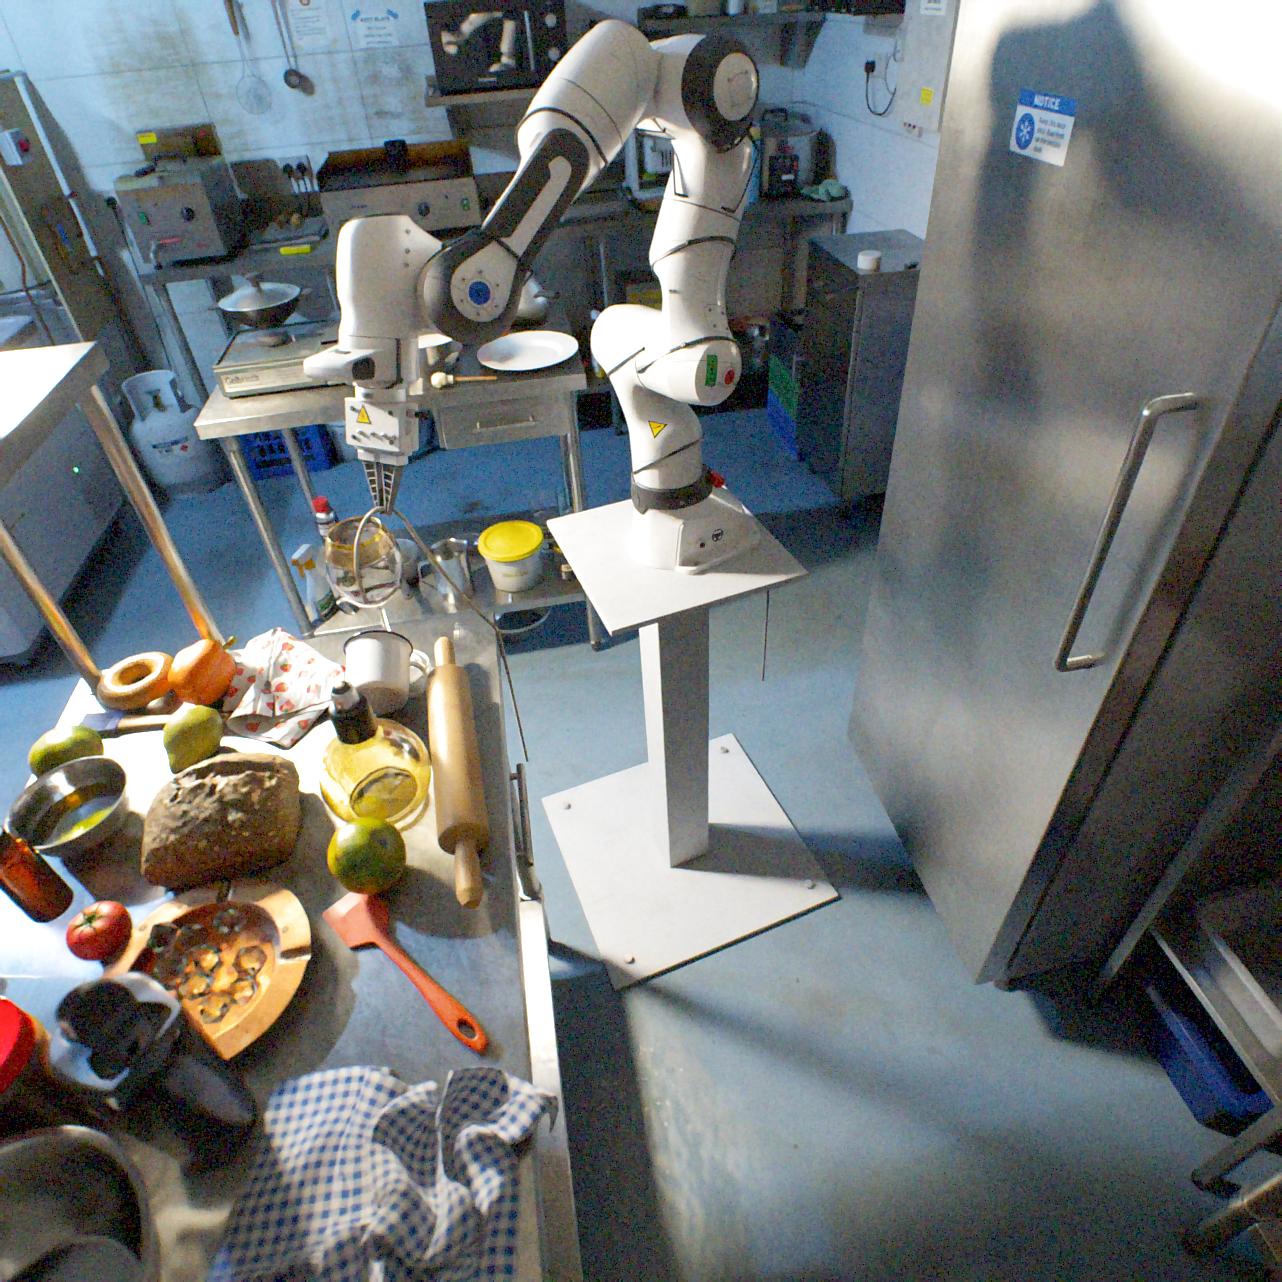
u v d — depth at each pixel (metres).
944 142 1.159
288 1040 0.724
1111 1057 1.495
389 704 1.024
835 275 2.550
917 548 1.458
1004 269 1.070
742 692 2.308
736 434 3.548
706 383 1.064
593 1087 1.505
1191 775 1.165
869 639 1.753
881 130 2.803
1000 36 0.996
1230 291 0.735
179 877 0.837
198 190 2.692
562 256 3.651
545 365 1.884
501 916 0.813
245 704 1.034
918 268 2.398
